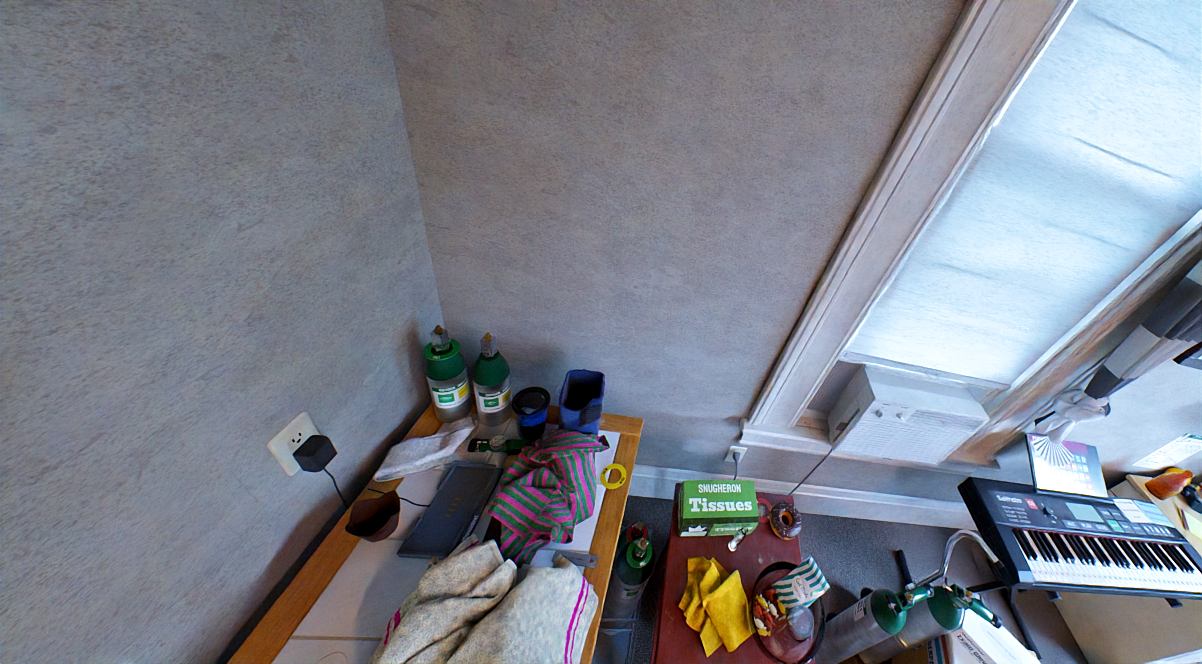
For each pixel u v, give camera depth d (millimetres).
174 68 425
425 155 809
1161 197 980
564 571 773
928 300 1149
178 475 524
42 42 339
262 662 631
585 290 1038
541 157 822
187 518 548
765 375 1280
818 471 1677
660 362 1219
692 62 730
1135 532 1385
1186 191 973
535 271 994
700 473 1630
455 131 784
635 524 1274
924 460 1457
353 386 803
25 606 411
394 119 741
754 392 1331
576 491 924
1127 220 1016
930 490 1833
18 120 336
